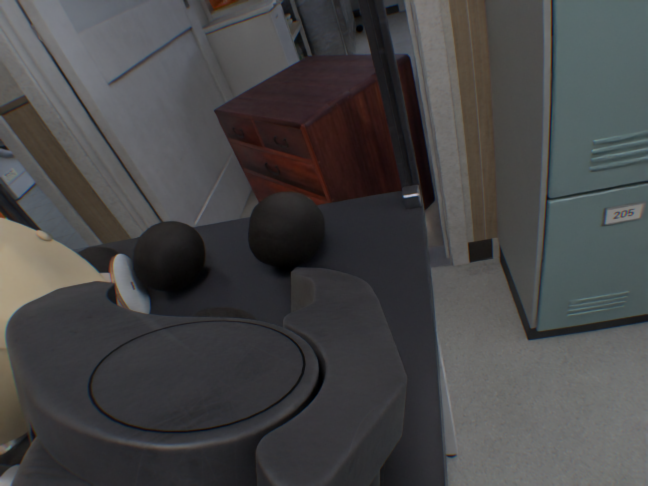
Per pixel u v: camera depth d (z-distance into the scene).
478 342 1.094
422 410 0.262
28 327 0.079
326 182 1.189
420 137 1.424
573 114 0.600
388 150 1.330
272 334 0.081
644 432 0.787
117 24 1.285
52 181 1.220
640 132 0.605
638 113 0.586
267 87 1.437
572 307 0.900
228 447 0.051
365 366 0.069
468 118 0.996
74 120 1.103
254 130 1.300
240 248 0.469
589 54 0.537
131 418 0.053
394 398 0.061
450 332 1.147
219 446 0.050
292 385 0.063
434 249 1.417
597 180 0.675
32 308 0.093
